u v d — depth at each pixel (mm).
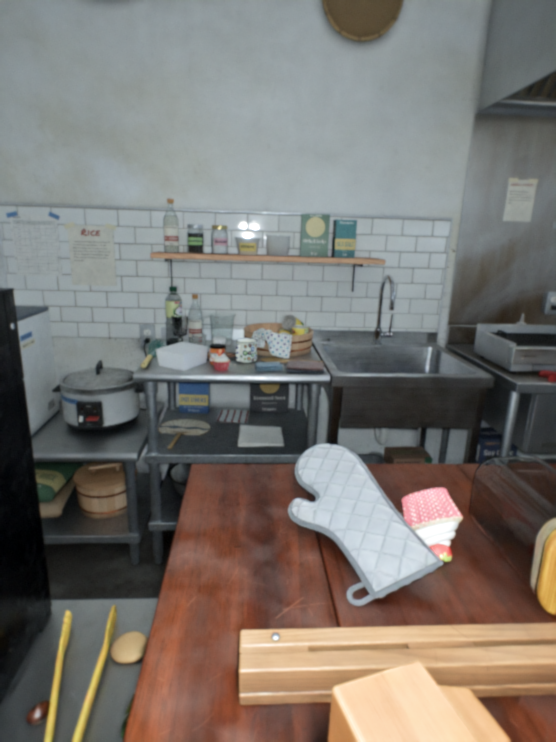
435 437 2635
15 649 662
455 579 520
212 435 2134
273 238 2281
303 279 2344
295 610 470
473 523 625
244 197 2227
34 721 605
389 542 520
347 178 2231
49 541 2006
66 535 2012
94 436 2037
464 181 2266
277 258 2114
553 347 1924
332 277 2350
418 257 2348
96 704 639
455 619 465
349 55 2090
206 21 2022
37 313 2041
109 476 2169
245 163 2186
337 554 555
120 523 2106
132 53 2038
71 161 2140
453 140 2213
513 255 2373
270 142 2168
